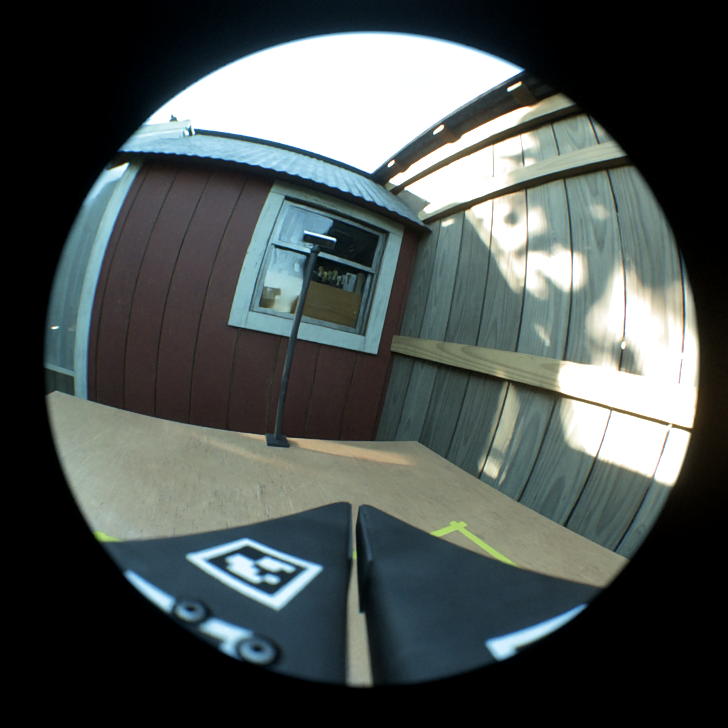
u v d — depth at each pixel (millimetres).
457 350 978
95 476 209
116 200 607
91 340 690
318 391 1288
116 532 153
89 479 194
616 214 413
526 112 601
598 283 504
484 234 950
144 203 710
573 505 461
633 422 372
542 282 693
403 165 1574
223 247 969
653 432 312
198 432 542
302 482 490
